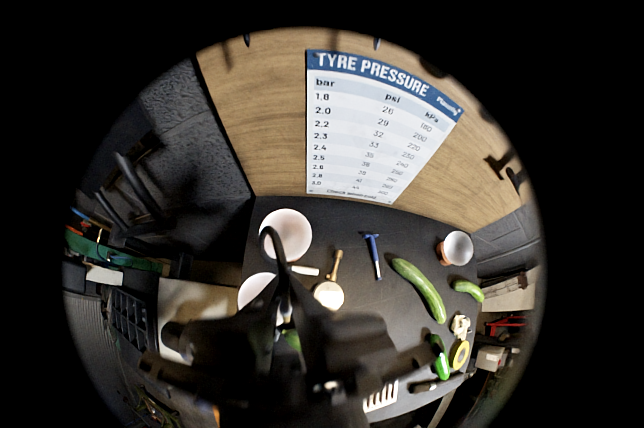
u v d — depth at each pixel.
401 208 0.290
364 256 0.276
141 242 0.296
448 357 0.228
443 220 0.284
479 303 1.088
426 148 0.119
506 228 0.169
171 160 0.165
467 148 0.072
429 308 0.247
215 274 1.185
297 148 0.176
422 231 0.287
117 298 0.311
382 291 0.264
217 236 0.616
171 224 0.188
